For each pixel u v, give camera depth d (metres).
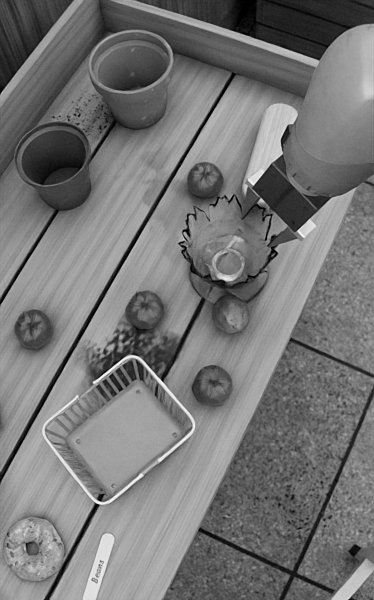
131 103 1.039
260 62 1.105
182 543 0.868
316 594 1.602
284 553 1.647
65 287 1.020
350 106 0.584
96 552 0.867
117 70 1.107
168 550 0.865
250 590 1.615
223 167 1.089
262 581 1.622
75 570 0.859
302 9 2.030
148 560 0.861
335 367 1.832
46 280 1.026
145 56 1.090
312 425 1.773
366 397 1.794
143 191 1.079
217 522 1.686
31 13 1.151
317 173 0.688
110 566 0.859
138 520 0.882
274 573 1.629
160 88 1.022
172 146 1.110
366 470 1.718
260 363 0.960
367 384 1.808
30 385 0.962
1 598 0.846
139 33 1.054
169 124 1.128
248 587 1.618
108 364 0.969
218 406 0.939
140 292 0.970
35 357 0.979
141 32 1.051
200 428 0.928
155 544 0.869
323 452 1.743
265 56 1.086
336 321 1.883
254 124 1.120
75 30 1.118
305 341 1.864
